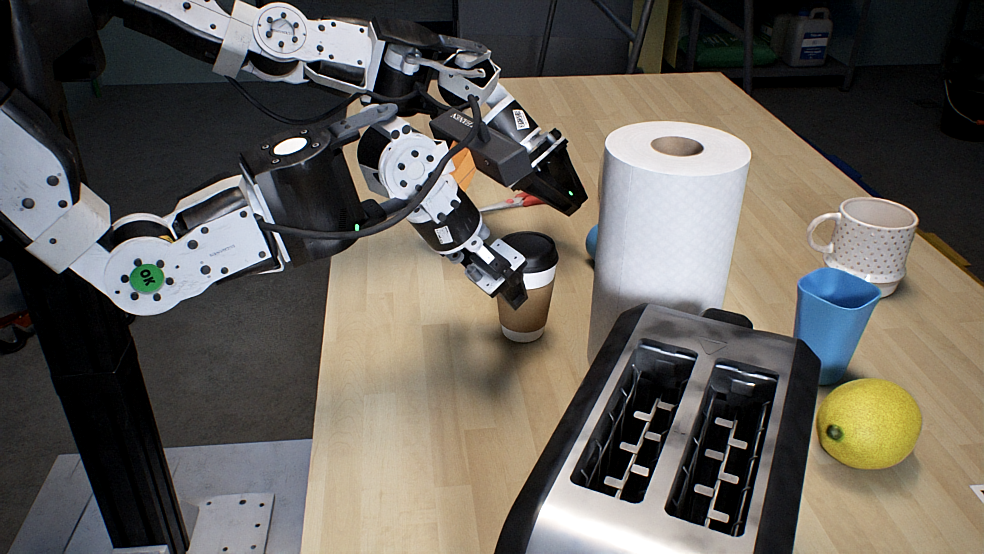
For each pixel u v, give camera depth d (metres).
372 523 0.620
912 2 4.353
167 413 1.937
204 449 1.167
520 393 0.756
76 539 0.902
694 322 0.547
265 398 1.988
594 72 4.140
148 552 0.913
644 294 0.697
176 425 1.901
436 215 0.672
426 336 0.834
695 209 0.648
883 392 0.650
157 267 0.581
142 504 0.897
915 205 2.965
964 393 0.762
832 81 4.255
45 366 2.091
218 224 0.585
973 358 0.810
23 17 0.581
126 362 0.818
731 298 0.903
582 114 1.420
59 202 0.541
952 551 0.602
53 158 0.531
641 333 0.535
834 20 4.356
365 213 0.666
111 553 0.919
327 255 0.644
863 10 3.890
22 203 0.531
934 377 0.783
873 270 0.884
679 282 0.684
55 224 0.544
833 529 0.619
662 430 0.561
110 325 0.784
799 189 1.156
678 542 0.385
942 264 0.973
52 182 0.533
